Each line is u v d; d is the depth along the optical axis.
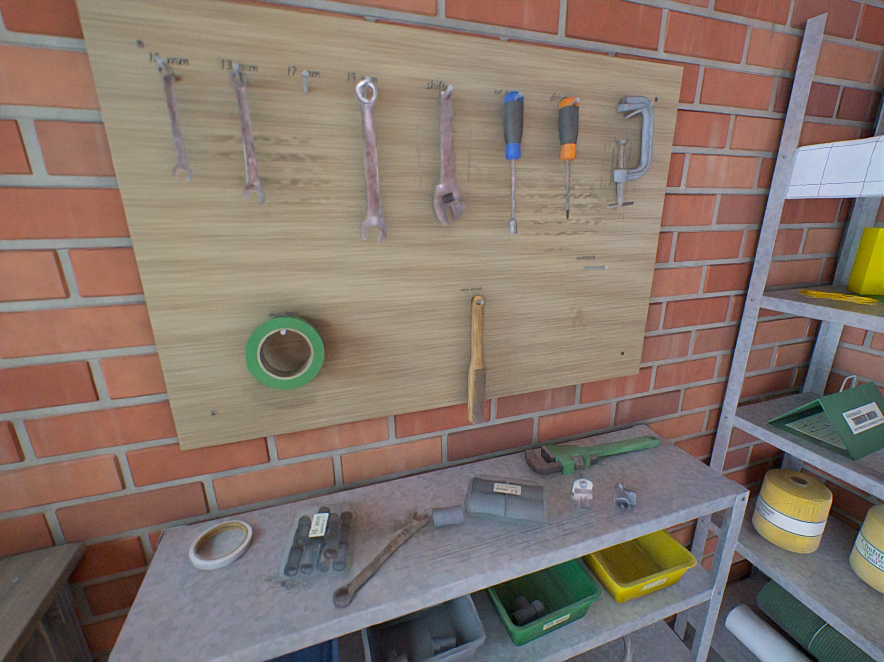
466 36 0.637
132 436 0.666
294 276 0.652
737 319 1.079
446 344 0.778
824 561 1.061
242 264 0.622
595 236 0.822
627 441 0.933
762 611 1.311
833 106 0.980
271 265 0.636
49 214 0.553
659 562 0.927
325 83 0.592
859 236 1.093
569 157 0.701
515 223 0.698
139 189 0.554
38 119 0.525
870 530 0.980
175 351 0.625
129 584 0.733
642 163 0.769
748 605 1.339
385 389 0.761
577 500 0.752
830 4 0.891
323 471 0.799
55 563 0.621
